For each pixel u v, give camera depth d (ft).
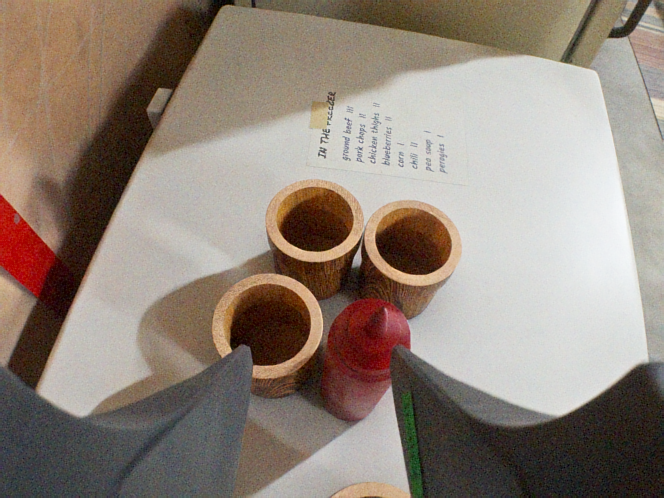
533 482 0.180
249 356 0.473
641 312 1.633
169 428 0.245
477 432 0.241
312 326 1.209
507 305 1.614
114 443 0.184
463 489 0.258
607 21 2.446
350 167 1.868
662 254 5.159
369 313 0.944
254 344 1.473
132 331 1.493
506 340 1.550
